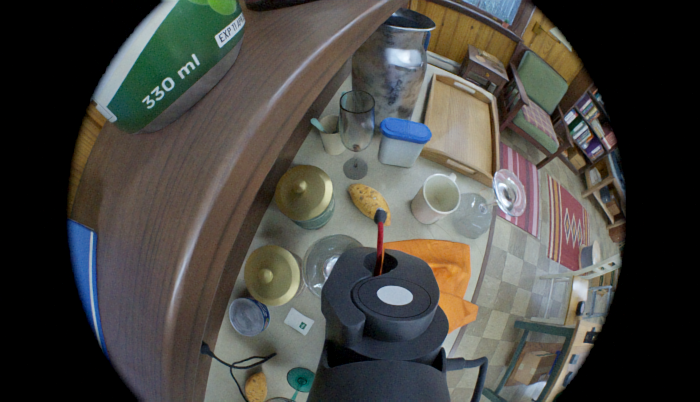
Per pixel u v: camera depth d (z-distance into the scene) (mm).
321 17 64
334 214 454
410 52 286
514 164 1475
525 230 1304
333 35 57
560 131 1381
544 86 971
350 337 74
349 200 461
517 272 1220
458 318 375
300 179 354
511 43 988
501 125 1354
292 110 58
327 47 56
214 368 347
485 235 430
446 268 386
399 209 453
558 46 556
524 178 1435
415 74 324
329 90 504
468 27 1138
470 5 890
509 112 1208
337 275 114
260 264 335
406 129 364
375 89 370
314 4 72
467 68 1265
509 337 1070
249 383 306
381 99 392
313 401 53
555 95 941
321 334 384
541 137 1122
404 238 436
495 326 1117
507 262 1250
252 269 333
